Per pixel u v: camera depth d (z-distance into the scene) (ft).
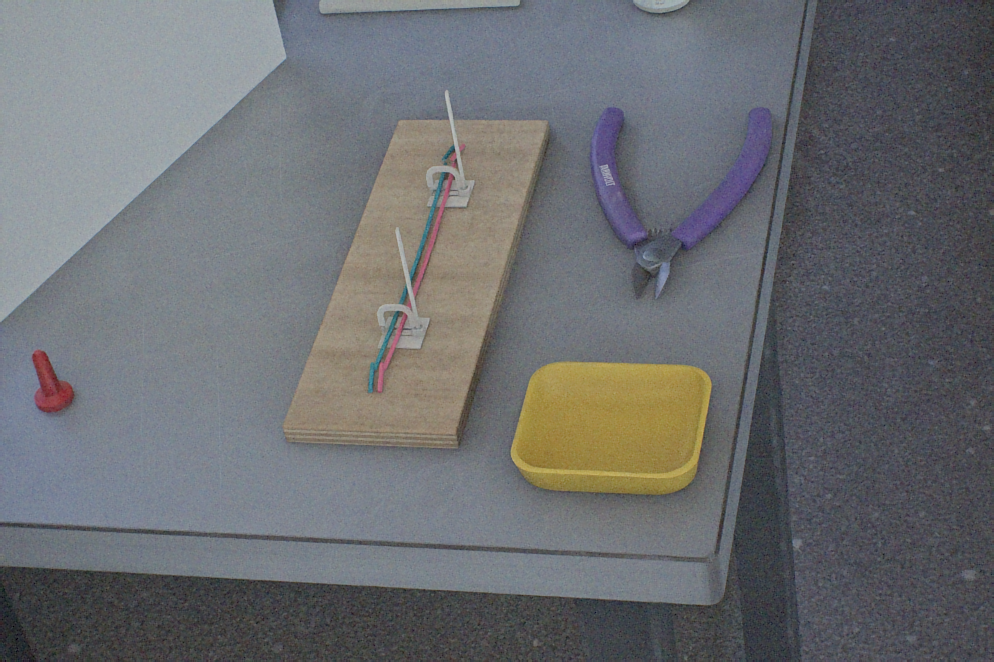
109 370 2.930
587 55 3.333
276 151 3.259
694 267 2.918
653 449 2.655
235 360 2.908
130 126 3.169
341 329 2.879
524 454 2.650
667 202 3.032
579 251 2.978
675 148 3.123
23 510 2.747
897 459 5.961
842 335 6.368
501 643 5.665
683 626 5.621
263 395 2.847
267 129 3.306
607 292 2.905
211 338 2.950
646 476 2.565
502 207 3.029
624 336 2.833
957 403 6.090
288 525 2.660
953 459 5.931
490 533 2.601
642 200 3.043
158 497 2.730
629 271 2.931
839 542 5.763
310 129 3.290
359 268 2.971
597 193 3.039
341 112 3.312
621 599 2.595
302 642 5.766
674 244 2.927
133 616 5.925
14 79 2.939
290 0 3.577
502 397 2.778
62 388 2.891
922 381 6.176
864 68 7.354
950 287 6.460
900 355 6.270
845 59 7.409
